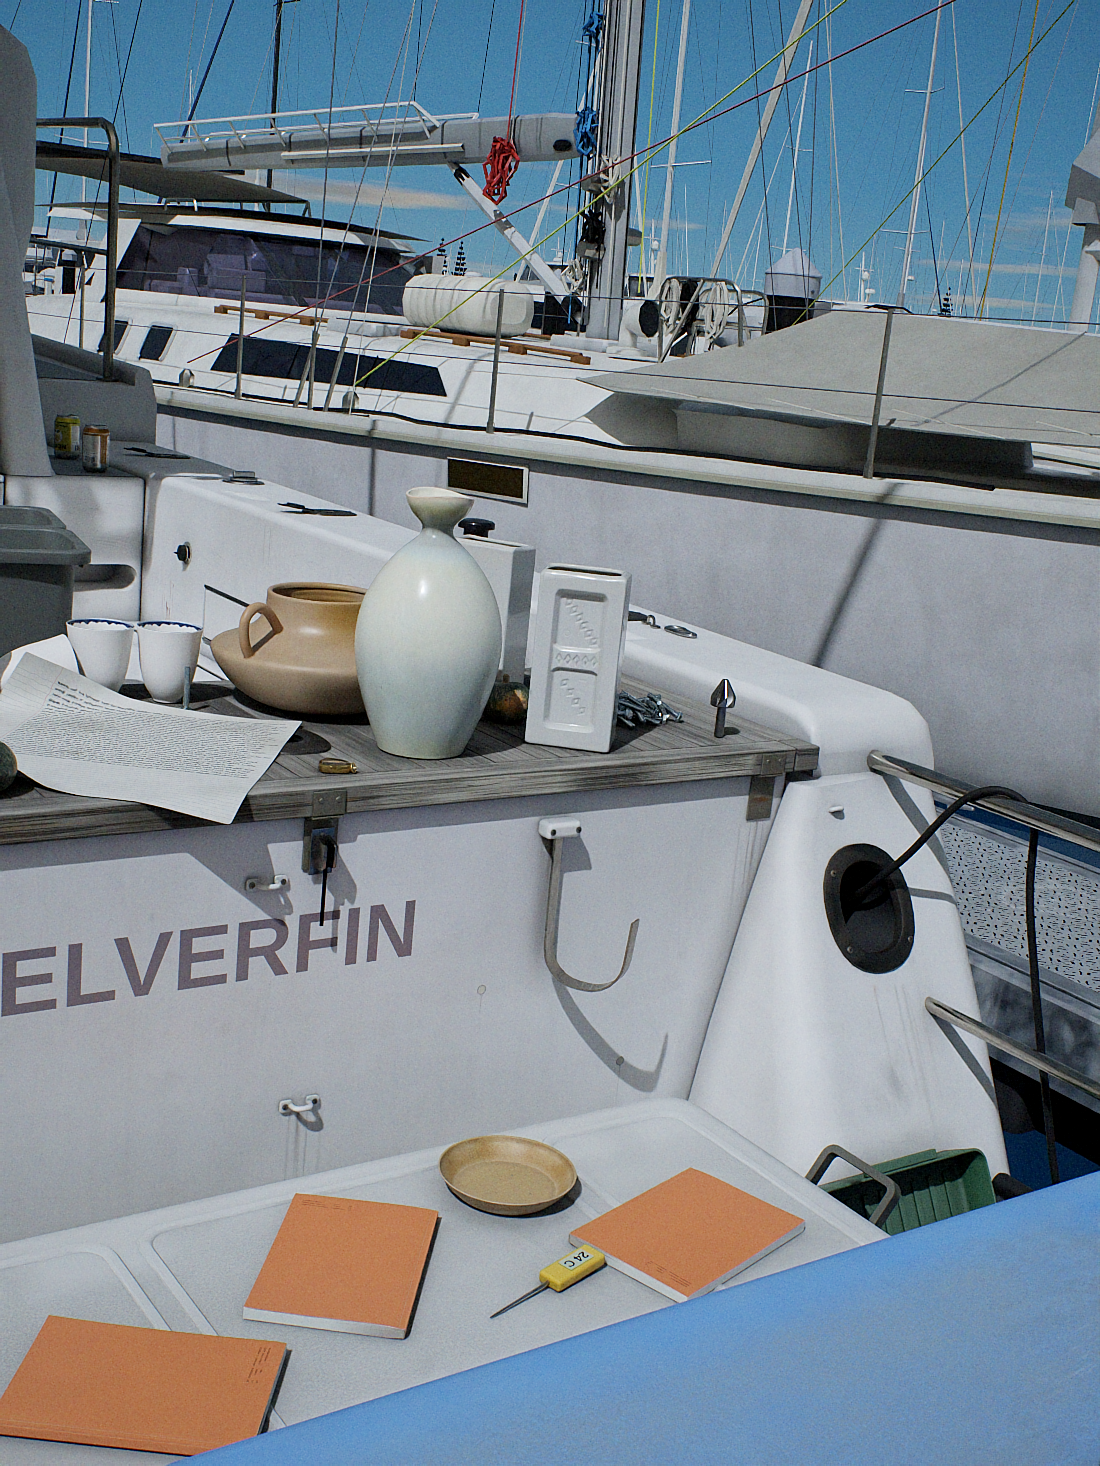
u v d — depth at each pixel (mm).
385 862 1855
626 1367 1233
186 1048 1773
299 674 1975
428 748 1907
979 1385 1252
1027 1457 1175
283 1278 1564
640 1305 1598
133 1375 1401
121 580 4335
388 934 1880
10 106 4327
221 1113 1817
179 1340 1455
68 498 4115
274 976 1811
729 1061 2159
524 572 2173
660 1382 1219
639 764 2004
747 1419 1187
